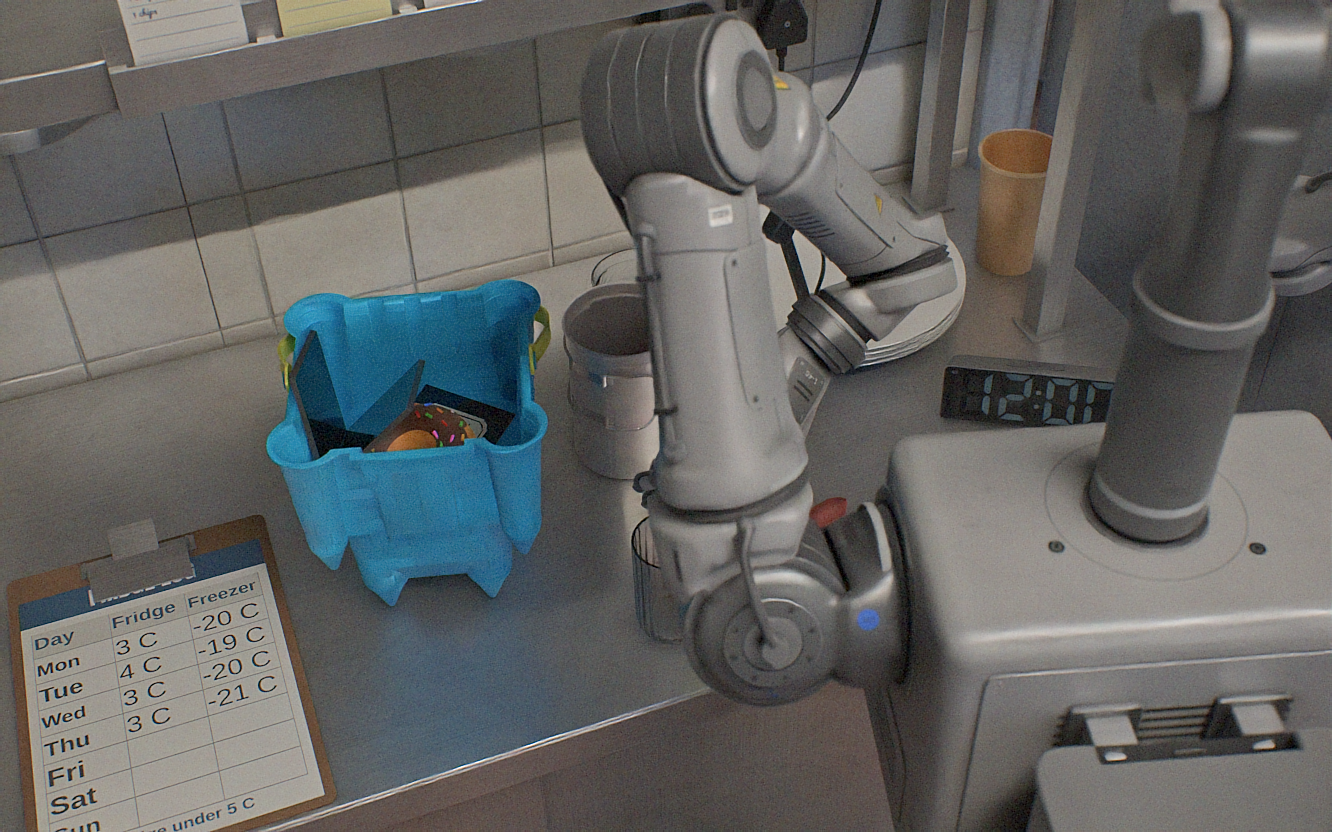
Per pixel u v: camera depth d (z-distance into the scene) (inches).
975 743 32.63
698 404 32.73
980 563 32.25
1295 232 46.10
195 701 49.00
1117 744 31.48
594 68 31.75
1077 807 30.18
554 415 58.81
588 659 49.89
